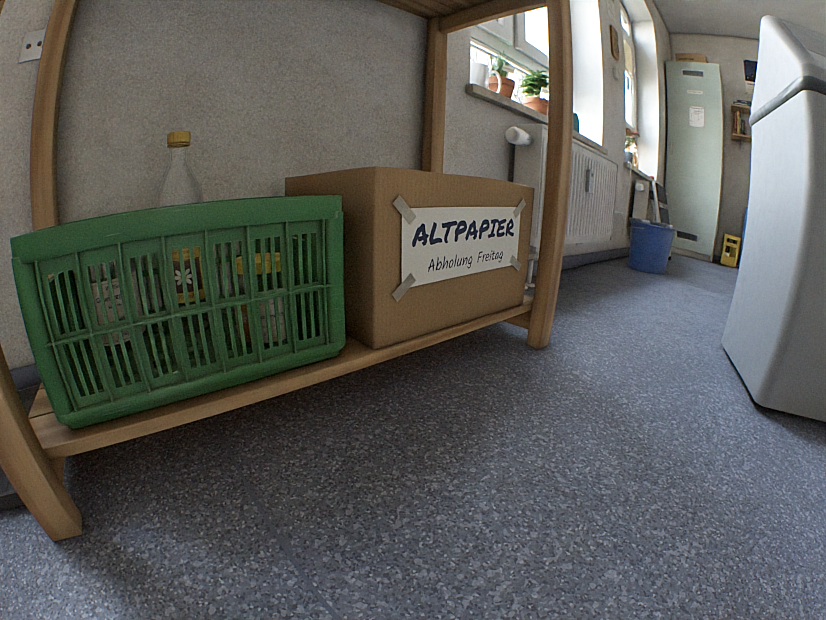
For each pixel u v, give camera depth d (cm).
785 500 24.5
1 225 30.1
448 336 55.5
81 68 31.4
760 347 47.2
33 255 18.4
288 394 52.1
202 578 21.8
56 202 35.7
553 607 21.4
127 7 31.6
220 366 34.6
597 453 40.3
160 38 38.8
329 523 30.4
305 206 35.6
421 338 51.7
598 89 148.2
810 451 30.7
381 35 66.7
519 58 131.5
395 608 22.1
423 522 31.3
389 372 60.5
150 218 25.4
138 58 37.9
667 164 266.8
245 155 58.4
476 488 35.8
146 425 28.4
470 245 53.5
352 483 36.0
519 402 52.4
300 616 20.5
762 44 34.6
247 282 34.4
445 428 46.2
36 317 19.7
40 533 18.4
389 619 21.1
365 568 25.8
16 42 19.2
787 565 16.3
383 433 44.8
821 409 34.7
